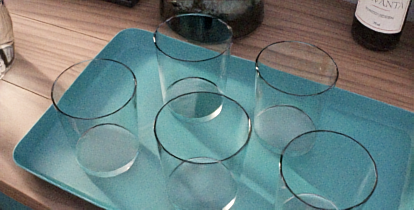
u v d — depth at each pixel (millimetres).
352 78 576
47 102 532
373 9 574
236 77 566
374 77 578
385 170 470
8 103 529
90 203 437
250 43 618
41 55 593
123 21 647
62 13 662
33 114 517
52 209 431
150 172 463
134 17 654
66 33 627
